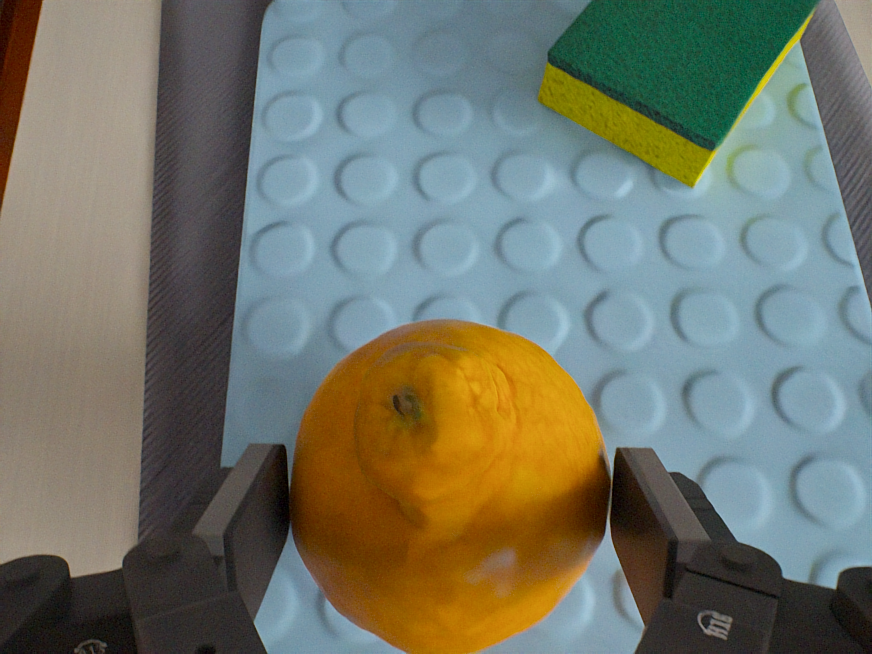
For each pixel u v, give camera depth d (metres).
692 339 0.202
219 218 0.222
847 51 0.245
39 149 0.233
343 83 0.237
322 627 0.175
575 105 0.223
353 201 0.220
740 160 0.225
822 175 0.222
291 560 0.181
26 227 0.222
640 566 0.127
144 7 0.255
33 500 0.191
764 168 0.223
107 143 0.233
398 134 0.229
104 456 0.195
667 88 0.206
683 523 0.115
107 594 0.104
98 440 0.197
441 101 0.234
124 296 0.213
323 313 0.206
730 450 0.191
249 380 0.199
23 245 0.220
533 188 0.221
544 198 0.220
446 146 0.227
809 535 0.182
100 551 0.186
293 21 0.247
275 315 0.206
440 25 0.246
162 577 0.100
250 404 0.196
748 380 0.198
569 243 0.214
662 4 0.218
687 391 0.197
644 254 0.212
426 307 0.207
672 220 0.217
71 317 0.211
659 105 0.204
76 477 0.193
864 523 0.183
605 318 0.205
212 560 0.104
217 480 0.138
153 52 0.248
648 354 0.201
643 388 0.197
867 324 0.204
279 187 0.222
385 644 0.174
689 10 0.217
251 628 0.082
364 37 0.244
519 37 0.244
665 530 0.113
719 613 0.092
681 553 0.111
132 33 0.251
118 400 0.201
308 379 0.199
